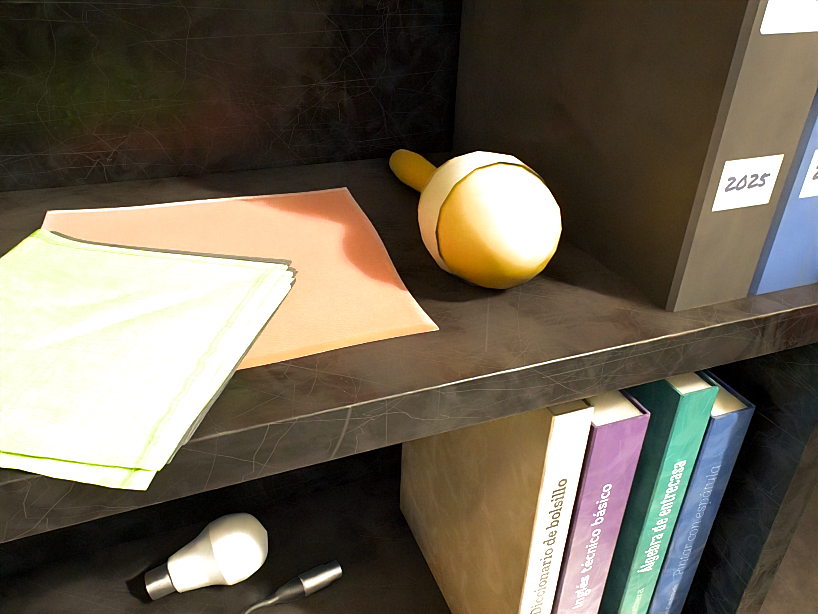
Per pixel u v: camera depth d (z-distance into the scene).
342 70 0.512
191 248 0.399
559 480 0.408
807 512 0.855
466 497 0.521
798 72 0.306
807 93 0.314
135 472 0.237
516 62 0.452
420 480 0.622
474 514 0.511
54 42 0.437
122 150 0.482
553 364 0.312
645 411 0.408
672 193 0.337
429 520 0.615
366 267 0.383
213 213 0.443
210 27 0.465
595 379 0.329
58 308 0.319
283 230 0.425
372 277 0.373
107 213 0.437
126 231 0.415
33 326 0.305
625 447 0.412
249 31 0.475
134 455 0.240
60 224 0.420
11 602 0.597
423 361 0.308
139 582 0.616
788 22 0.290
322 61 0.504
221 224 0.429
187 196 0.471
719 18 0.295
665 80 0.330
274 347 0.311
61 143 0.466
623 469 0.423
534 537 0.427
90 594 0.605
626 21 0.349
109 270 0.354
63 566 0.629
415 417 0.296
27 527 0.249
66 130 0.463
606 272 0.391
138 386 0.271
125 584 0.614
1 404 0.260
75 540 0.631
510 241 0.322
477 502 0.502
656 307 0.357
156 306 0.324
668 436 0.432
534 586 0.455
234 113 0.498
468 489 0.514
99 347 0.292
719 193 0.324
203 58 0.473
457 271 0.353
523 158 0.462
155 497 0.264
